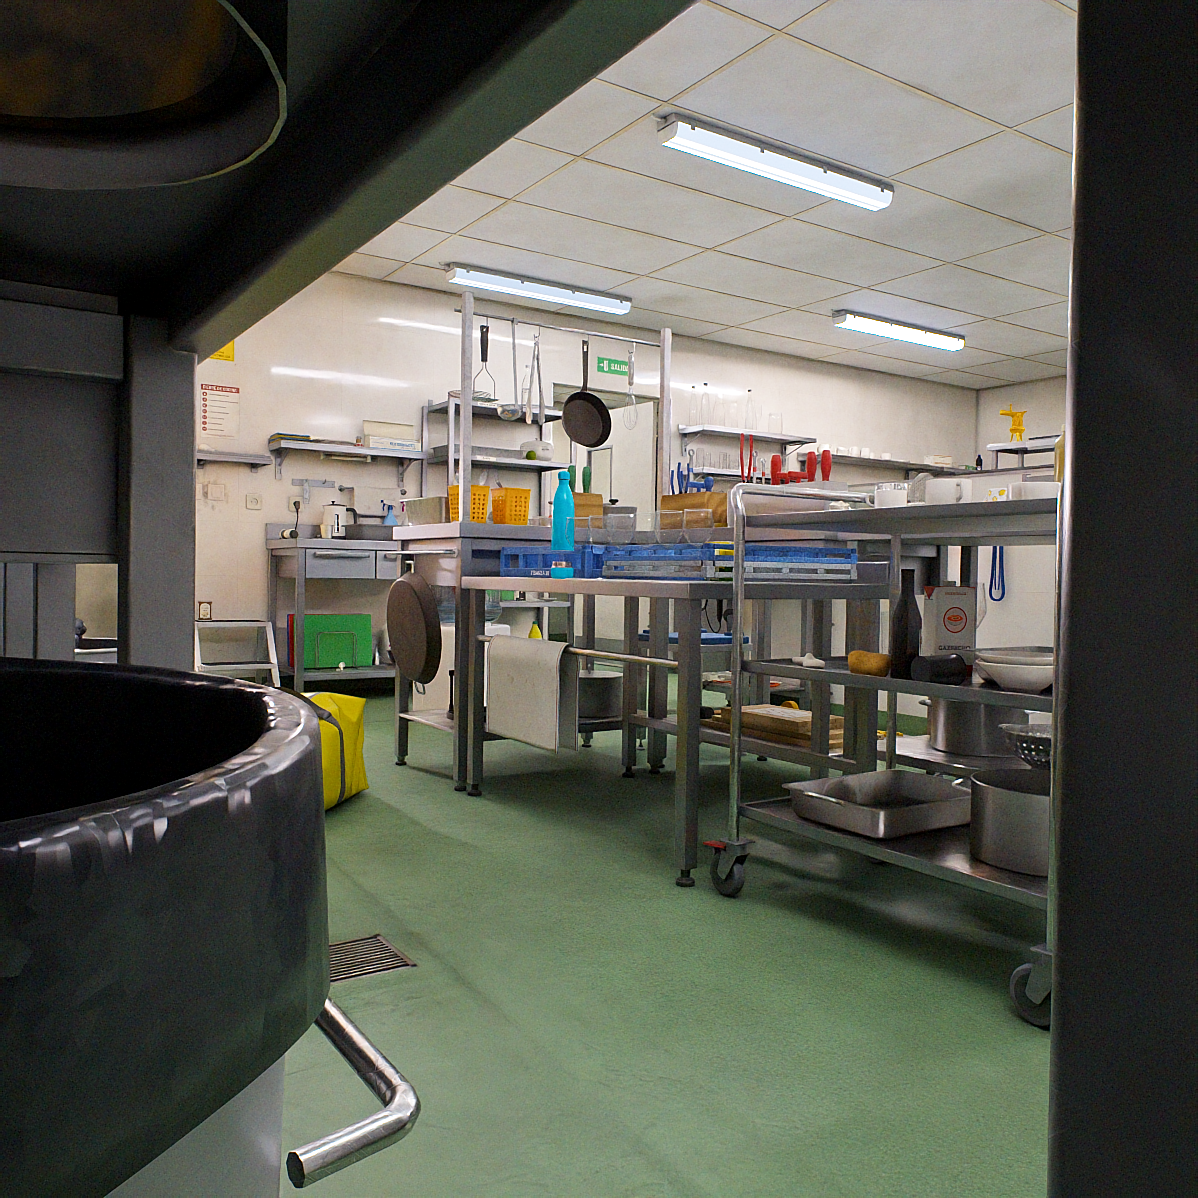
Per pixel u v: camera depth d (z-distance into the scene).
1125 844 0.104
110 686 0.420
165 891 0.194
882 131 4.078
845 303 6.636
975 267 5.828
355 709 3.239
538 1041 1.595
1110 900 0.105
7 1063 0.164
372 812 3.083
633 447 7.850
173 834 0.196
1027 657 1.768
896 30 3.327
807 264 5.823
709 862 2.606
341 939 2.021
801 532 3.094
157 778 0.397
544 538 3.542
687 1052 1.567
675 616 7.596
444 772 3.714
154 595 0.629
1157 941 0.101
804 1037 1.625
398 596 3.593
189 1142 0.220
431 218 5.168
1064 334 7.373
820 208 4.937
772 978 1.861
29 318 0.596
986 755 2.792
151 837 0.191
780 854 2.693
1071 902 0.109
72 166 0.363
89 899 0.177
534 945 2.005
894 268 5.871
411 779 3.580
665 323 7.241
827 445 8.190
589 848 2.719
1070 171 4.446
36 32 0.350
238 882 0.217
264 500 5.925
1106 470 0.106
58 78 0.351
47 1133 0.172
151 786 0.399
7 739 0.431
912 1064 1.541
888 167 4.433
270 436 5.901
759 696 4.052
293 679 6.043
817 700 3.053
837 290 6.339
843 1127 1.361
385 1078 0.348
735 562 2.289
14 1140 0.166
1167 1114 0.100
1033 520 1.876
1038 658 1.763
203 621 5.532
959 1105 1.423
